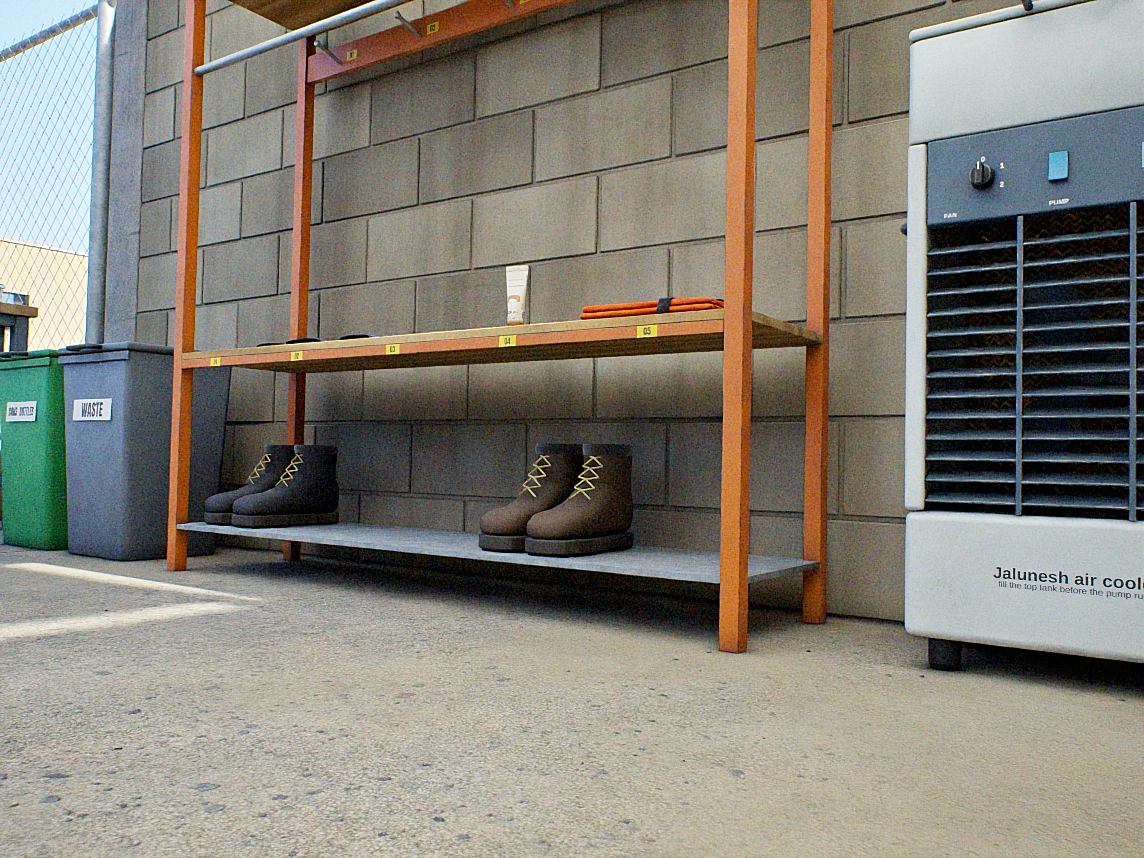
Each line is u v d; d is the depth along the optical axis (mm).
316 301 2854
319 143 2875
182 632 1595
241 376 3048
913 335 1435
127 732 1021
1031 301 1488
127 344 2572
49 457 2831
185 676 1282
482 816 803
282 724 1064
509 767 932
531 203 2392
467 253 2512
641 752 989
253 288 3031
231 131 3133
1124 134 1285
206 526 2366
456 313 2525
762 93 2039
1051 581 1314
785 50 2013
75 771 894
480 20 2381
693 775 920
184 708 1122
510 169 2437
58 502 2853
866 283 1895
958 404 1598
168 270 3312
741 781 906
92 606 1842
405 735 1032
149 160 3411
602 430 2243
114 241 3521
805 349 1963
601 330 1690
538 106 2400
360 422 2731
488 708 1151
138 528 2627
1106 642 1274
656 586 2142
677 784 893
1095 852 755
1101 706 1225
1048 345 1348
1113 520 1283
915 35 1451
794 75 1999
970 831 793
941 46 1428
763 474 2005
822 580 1827
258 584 2203
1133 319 1272
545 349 2031
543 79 2386
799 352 1970
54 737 998
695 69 2143
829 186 1861
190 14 2469
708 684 1301
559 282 2332
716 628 1745
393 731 1046
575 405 2292
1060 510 1540
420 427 2585
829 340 1934
